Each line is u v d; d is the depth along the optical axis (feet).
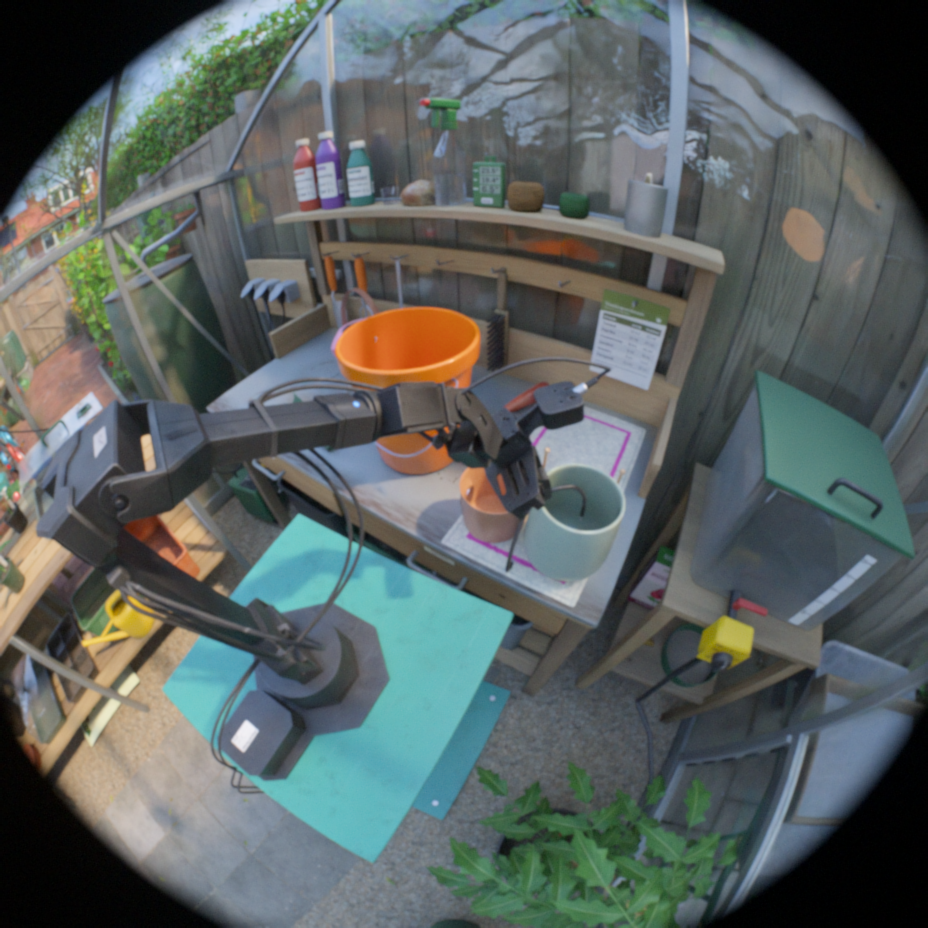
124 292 3.140
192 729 3.261
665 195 1.585
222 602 0.978
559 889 0.983
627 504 2.379
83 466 0.476
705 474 2.753
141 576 0.648
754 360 2.286
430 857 2.485
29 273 1.760
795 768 1.217
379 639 1.687
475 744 3.461
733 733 3.122
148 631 3.321
